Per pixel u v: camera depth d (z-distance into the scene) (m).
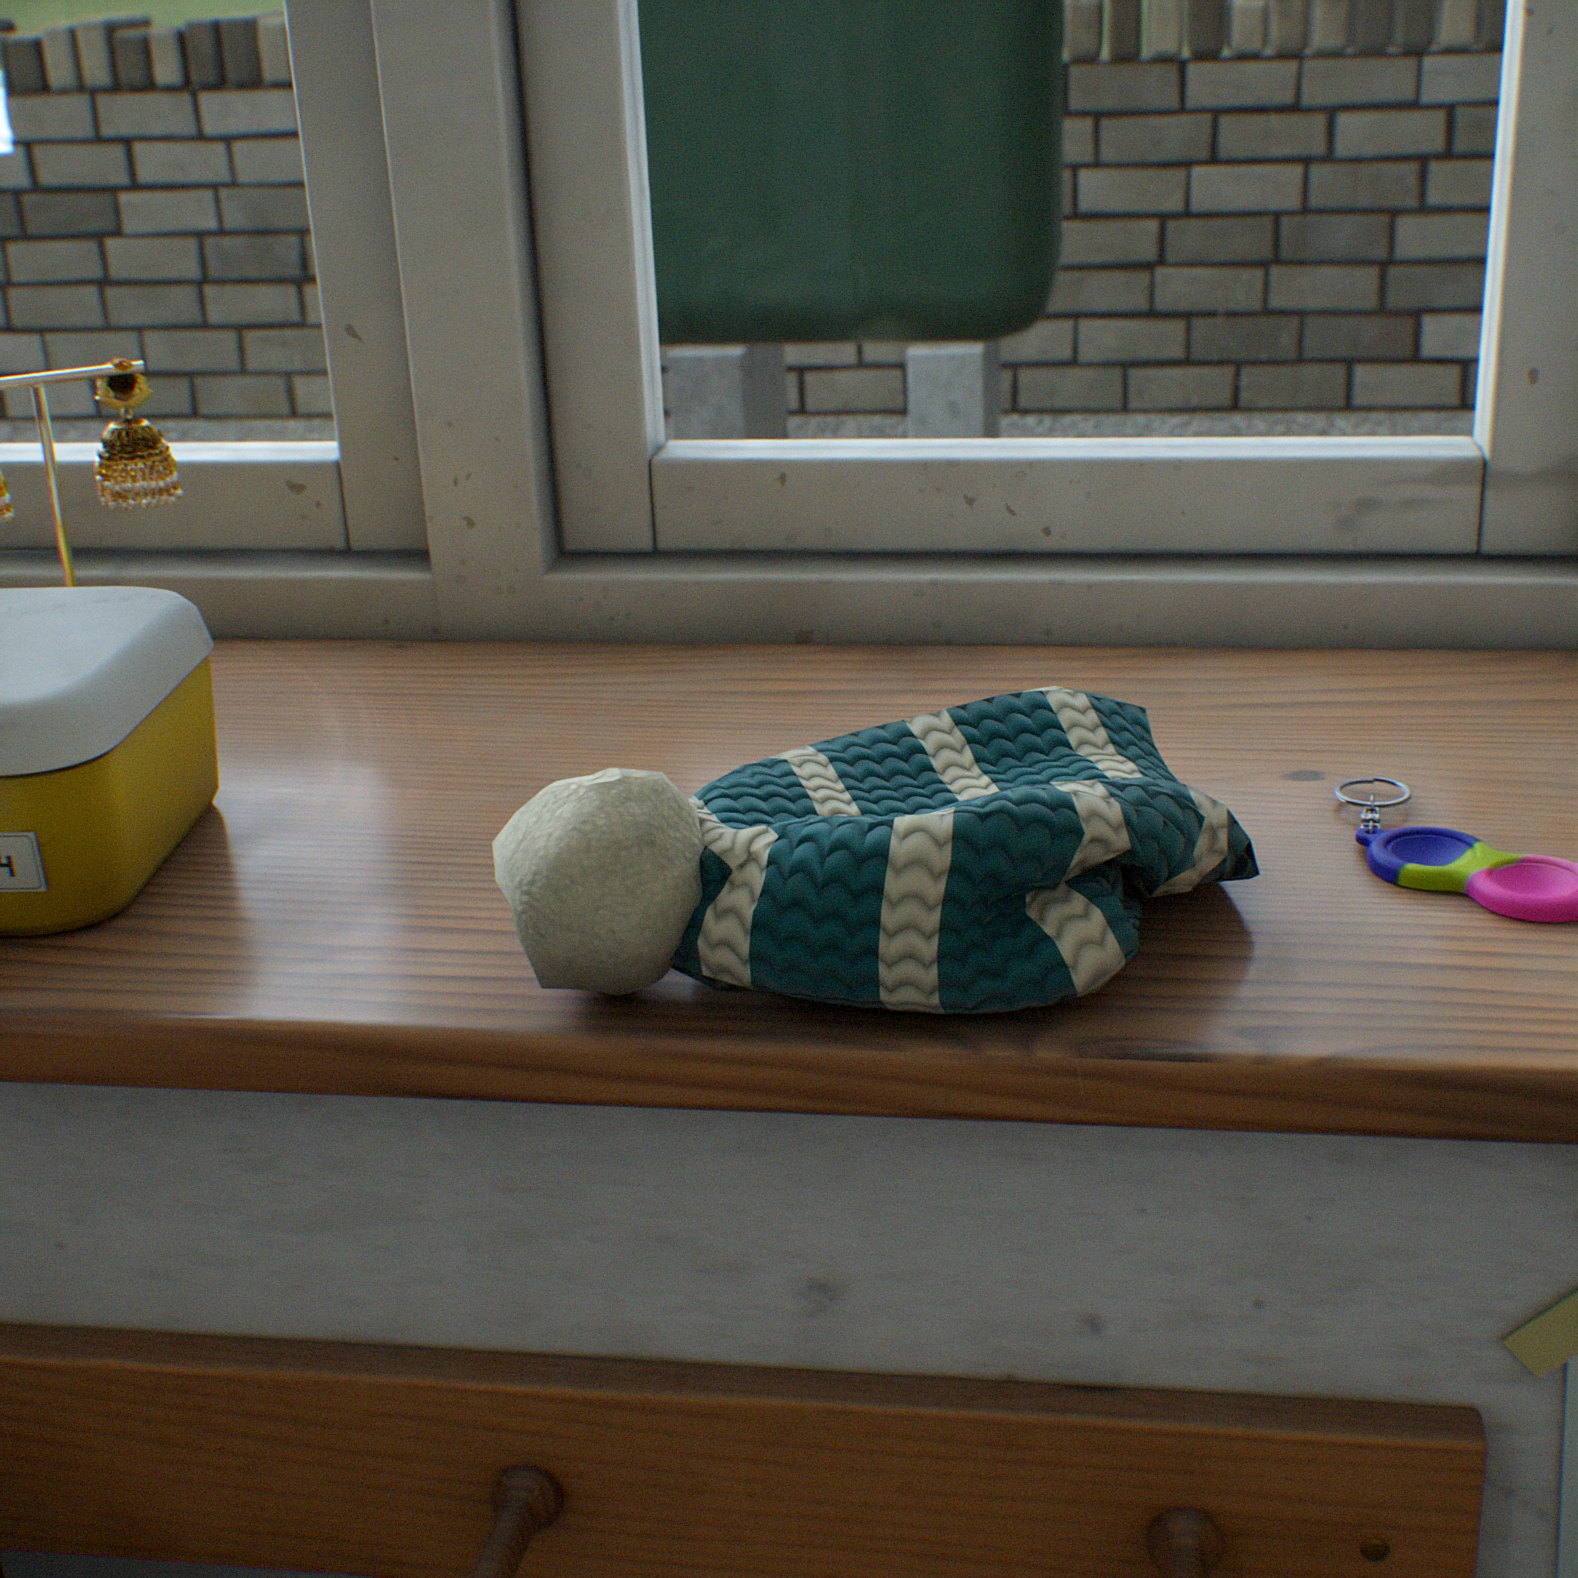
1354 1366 0.624
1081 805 0.580
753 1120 0.621
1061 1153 0.611
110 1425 0.674
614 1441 0.648
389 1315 0.666
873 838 0.563
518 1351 0.664
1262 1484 0.621
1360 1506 0.619
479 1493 0.663
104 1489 0.684
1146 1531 0.633
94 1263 0.675
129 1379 0.666
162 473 0.852
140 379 0.831
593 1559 0.667
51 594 0.733
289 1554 0.684
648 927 0.571
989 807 0.570
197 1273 0.670
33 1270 0.679
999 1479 0.634
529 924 0.573
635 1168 0.633
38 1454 0.682
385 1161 0.645
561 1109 0.629
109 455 0.827
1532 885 0.648
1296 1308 0.620
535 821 0.583
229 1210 0.659
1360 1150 0.598
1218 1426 0.618
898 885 0.557
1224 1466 0.621
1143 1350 0.632
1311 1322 0.621
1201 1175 0.608
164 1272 0.672
